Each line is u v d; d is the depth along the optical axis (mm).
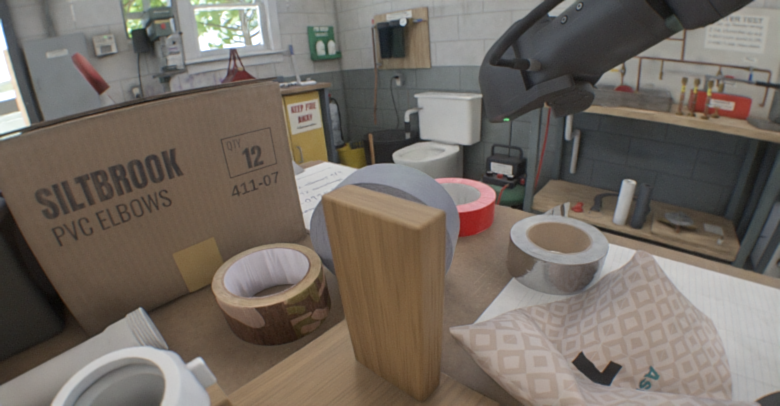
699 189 1560
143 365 101
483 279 330
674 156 1604
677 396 138
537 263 291
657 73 1482
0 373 200
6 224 223
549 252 296
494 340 191
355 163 3064
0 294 207
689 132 1499
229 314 252
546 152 2168
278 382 206
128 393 99
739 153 1340
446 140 2445
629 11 166
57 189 211
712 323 212
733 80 1113
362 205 148
